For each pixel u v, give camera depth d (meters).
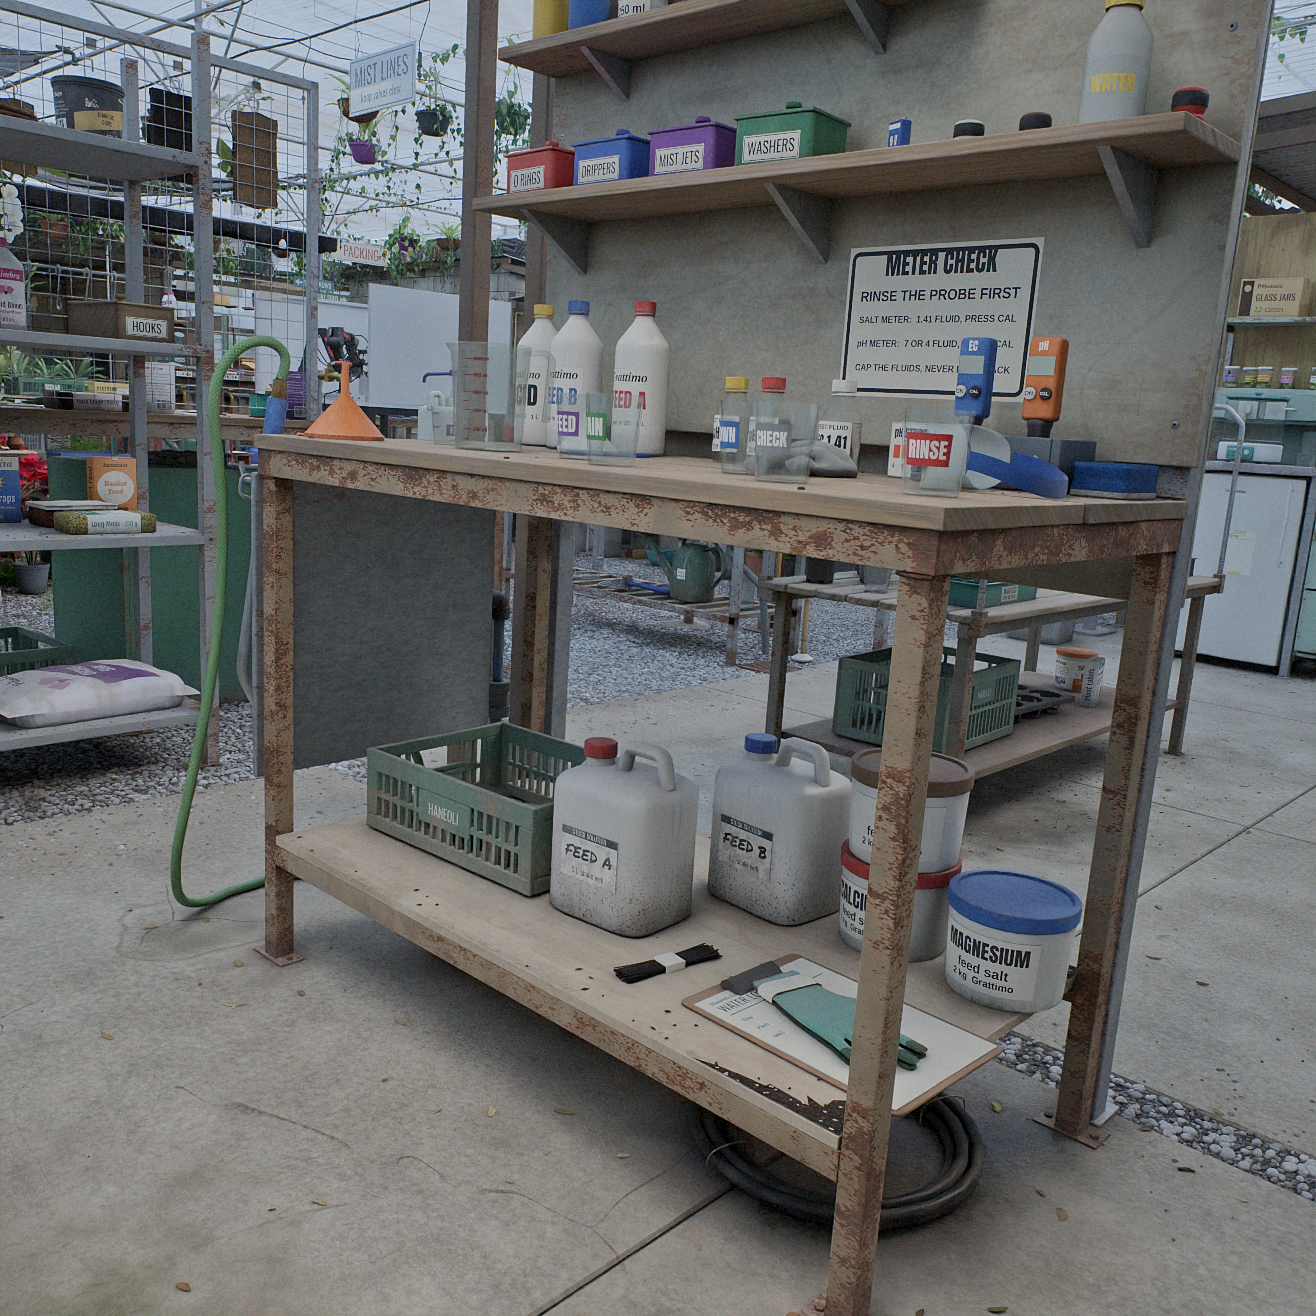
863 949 1.167
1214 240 1.415
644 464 1.582
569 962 1.561
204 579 2.910
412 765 1.900
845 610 6.238
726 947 1.634
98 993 1.850
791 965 1.580
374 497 2.041
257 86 3.259
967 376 1.518
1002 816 2.987
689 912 1.721
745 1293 1.297
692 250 1.960
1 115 2.417
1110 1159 1.580
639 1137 1.566
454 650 2.226
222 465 1.894
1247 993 2.091
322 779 2.952
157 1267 1.282
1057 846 2.790
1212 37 1.394
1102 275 1.509
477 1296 1.269
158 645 3.434
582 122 2.100
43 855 2.374
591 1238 1.368
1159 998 2.051
